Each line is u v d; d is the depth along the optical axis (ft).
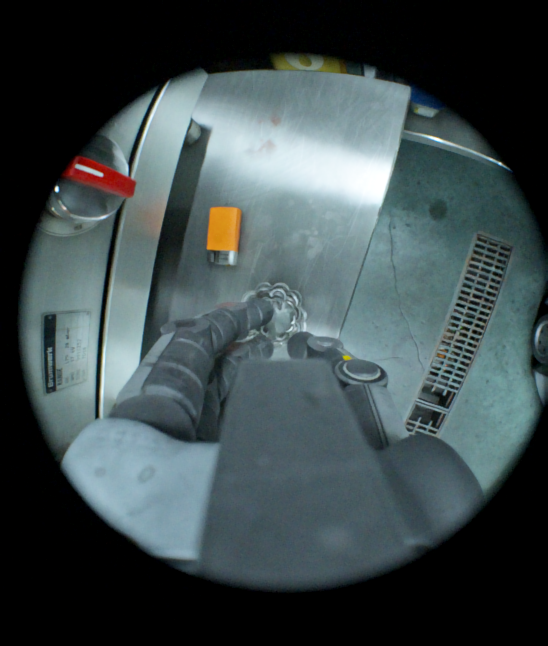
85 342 0.647
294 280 0.882
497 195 2.268
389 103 0.714
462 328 2.793
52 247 0.478
